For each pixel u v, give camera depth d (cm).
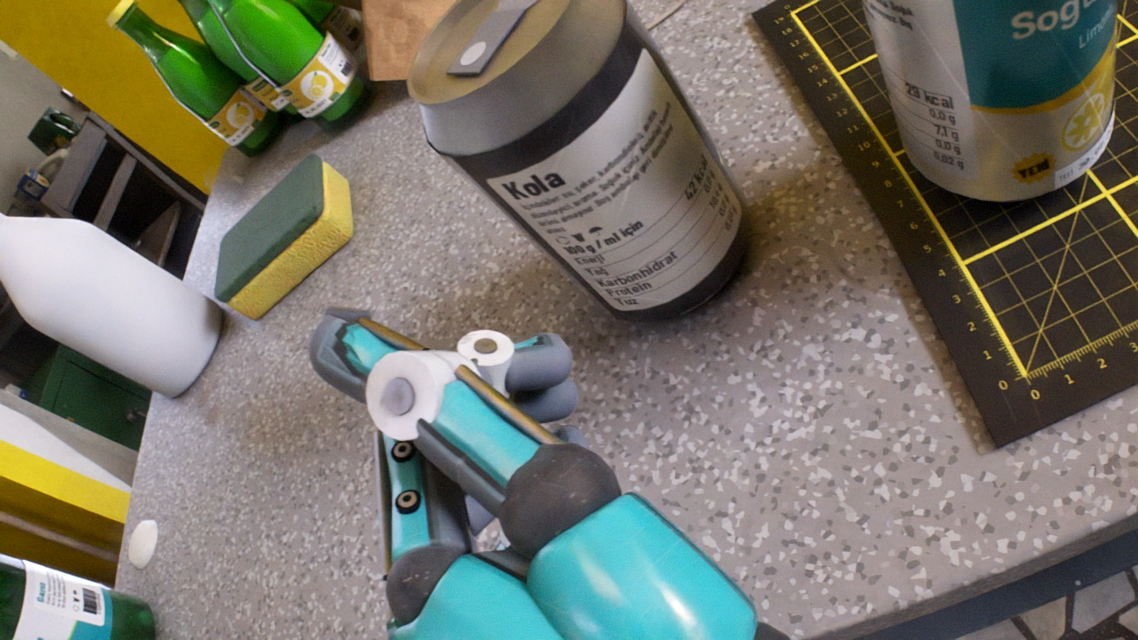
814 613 16.5
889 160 21.7
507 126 15.8
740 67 28.3
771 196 24.1
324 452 30.4
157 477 38.5
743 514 19.0
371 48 42.5
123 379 182.7
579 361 25.0
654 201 18.5
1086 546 15.3
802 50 26.4
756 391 20.7
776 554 17.9
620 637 6.4
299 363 35.3
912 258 19.6
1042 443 15.4
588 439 23.1
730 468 19.9
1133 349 14.8
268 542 29.5
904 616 16.8
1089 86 14.2
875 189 21.5
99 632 27.9
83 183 173.4
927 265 19.3
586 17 15.5
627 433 22.4
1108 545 60.4
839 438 18.6
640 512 7.3
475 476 7.6
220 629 28.4
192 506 34.7
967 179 17.7
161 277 39.7
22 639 24.6
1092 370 15.2
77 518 128.2
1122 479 13.9
